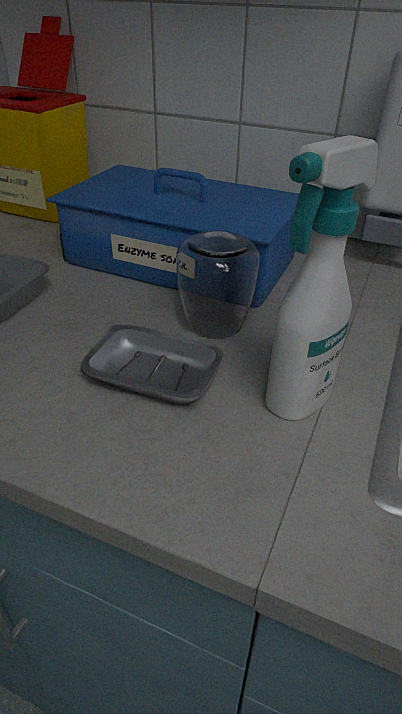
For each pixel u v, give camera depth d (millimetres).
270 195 665
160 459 412
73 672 706
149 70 766
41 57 779
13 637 633
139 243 619
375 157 349
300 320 388
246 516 369
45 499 380
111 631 544
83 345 539
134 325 572
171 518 366
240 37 689
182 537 354
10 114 714
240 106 741
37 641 691
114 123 841
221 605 402
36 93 778
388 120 591
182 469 404
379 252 748
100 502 376
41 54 778
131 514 368
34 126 709
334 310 391
